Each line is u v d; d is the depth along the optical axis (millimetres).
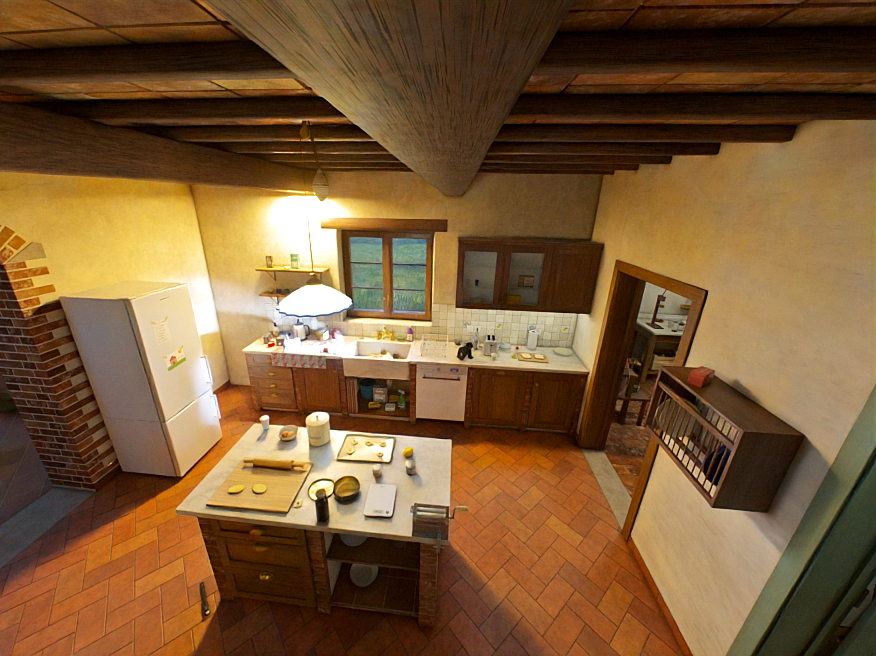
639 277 2677
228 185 2197
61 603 2186
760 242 1640
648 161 2380
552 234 3725
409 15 177
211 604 2205
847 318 1258
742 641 1602
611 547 2629
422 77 265
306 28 193
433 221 3804
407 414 4089
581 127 1573
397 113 370
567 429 3851
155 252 3533
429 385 3854
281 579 2067
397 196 3758
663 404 1962
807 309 1405
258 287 4308
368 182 3740
